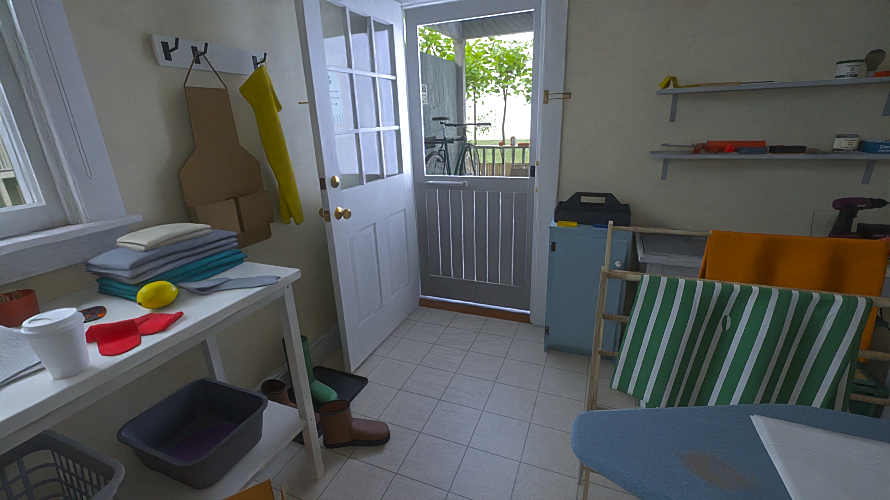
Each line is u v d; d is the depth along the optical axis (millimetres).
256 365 1880
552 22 2044
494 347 2399
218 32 1553
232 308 1076
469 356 2319
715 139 1947
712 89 1732
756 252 1031
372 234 2273
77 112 1148
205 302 1087
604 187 2213
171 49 1343
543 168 2290
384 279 2437
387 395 2017
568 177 2270
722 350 795
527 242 2638
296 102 1971
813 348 728
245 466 1273
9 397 726
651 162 2085
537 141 2275
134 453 1341
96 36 1190
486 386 2056
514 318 2714
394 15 2276
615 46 1987
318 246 2223
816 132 1793
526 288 2745
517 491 1476
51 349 744
